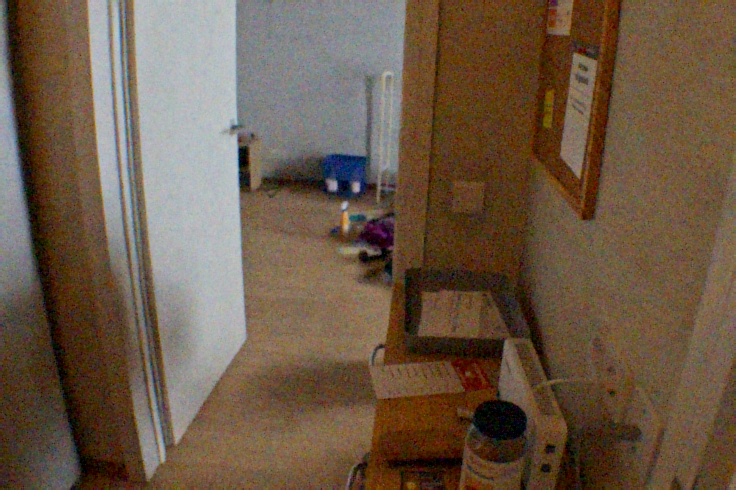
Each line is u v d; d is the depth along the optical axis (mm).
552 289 1065
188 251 1948
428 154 1336
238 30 5081
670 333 549
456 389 955
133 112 1535
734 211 420
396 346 1089
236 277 2468
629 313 666
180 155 1829
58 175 1417
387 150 5220
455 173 1361
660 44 608
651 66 634
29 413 1391
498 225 1396
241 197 4994
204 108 1989
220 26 2055
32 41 1308
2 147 1255
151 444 1749
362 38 5054
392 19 4988
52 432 1495
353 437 2029
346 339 2720
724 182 462
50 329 1570
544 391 691
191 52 1834
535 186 1286
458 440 776
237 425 2047
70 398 1647
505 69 1279
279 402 2205
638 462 573
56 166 1409
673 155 569
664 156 592
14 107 1286
